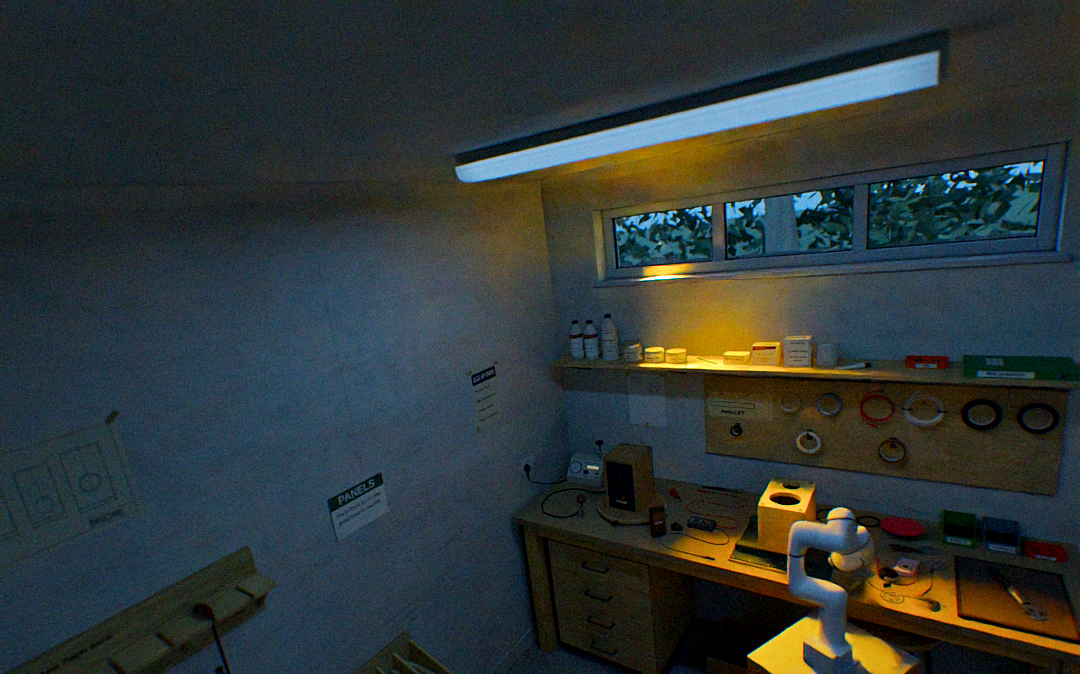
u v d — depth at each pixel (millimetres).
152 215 1586
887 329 2331
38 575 1426
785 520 2221
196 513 1726
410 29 683
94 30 573
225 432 1784
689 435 2993
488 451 2850
